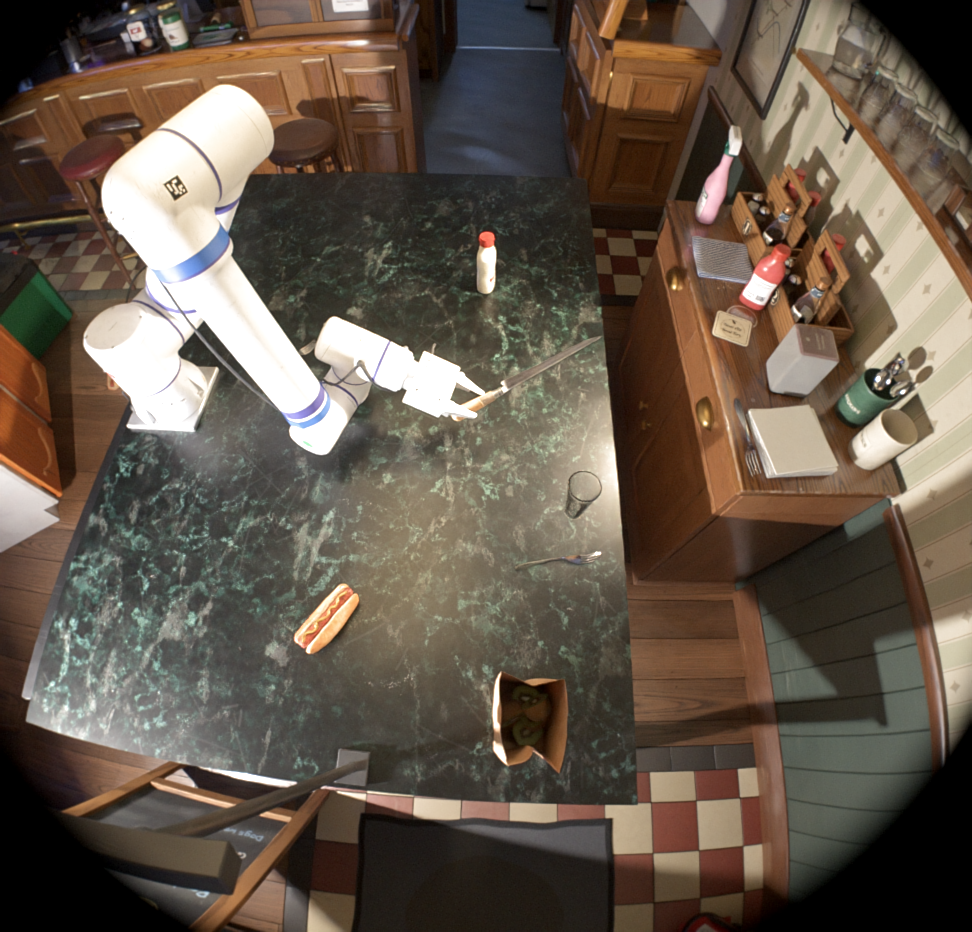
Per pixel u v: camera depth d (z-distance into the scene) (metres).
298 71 2.135
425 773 0.892
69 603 1.038
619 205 2.731
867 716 1.067
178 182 0.635
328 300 1.498
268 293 1.516
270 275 1.556
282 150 1.973
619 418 2.088
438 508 1.161
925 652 0.900
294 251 1.612
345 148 2.479
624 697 0.958
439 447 1.242
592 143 2.481
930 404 0.965
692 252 1.399
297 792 0.580
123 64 1.983
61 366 2.365
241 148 0.710
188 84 2.172
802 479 1.039
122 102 2.249
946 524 0.905
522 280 1.537
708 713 1.602
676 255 1.478
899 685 0.980
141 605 1.042
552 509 1.159
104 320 1.073
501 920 1.304
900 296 1.052
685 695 1.634
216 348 1.407
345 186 1.791
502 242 1.626
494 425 1.274
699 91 2.160
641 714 1.608
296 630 1.024
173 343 1.161
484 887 1.354
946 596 0.884
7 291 2.090
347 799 1.482
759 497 1.087
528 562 1.083
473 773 0.892
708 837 1.409
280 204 1.744
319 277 1.548
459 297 1.501
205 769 1.511
